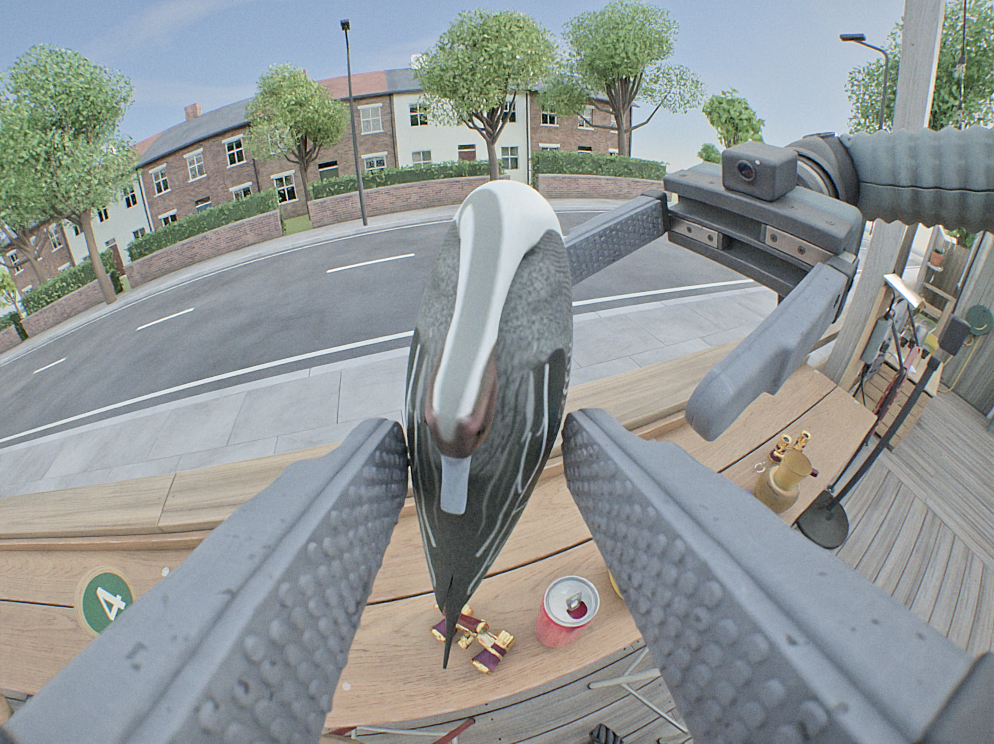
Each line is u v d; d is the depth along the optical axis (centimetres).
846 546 100.9
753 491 45.2
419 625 33.2
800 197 11.2
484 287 6.6
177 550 35.6
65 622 16.2
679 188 16.1
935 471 110.2
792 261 11.9
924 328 167.5
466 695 25.8
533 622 33.5
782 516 39.9
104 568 14.7
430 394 6.2
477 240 6.9
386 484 7.3
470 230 7.0
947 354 176.2
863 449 148.9
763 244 13.0
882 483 122.2
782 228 11.4
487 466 7.9
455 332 6.5
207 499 40.5
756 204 12.1
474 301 6.6
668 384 63.5
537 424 8.0
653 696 75.4
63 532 25.8
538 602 35.8
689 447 55.5
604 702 77.1
